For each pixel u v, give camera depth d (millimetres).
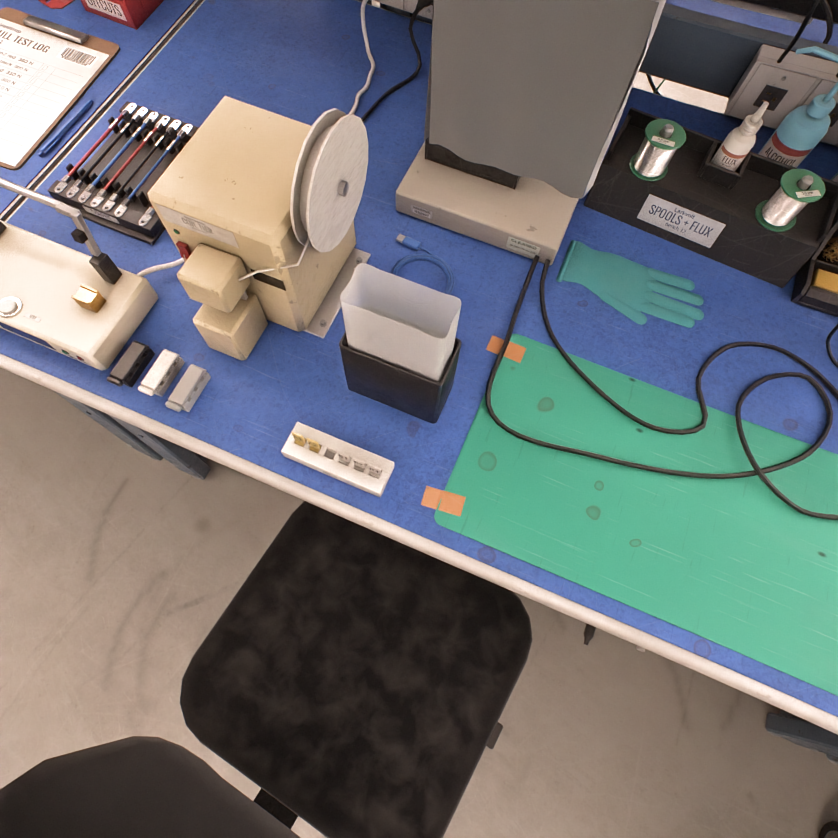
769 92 882
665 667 1436
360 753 827
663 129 760
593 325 793
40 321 712
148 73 956
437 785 812
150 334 766
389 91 949
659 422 737
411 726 843
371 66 972
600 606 649
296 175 551
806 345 791
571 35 471
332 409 732
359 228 845
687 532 683
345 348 631
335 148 567
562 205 817
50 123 900
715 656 632
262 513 1555
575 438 725
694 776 1348
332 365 757
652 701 1405
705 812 1322
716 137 940
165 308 782
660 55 936
